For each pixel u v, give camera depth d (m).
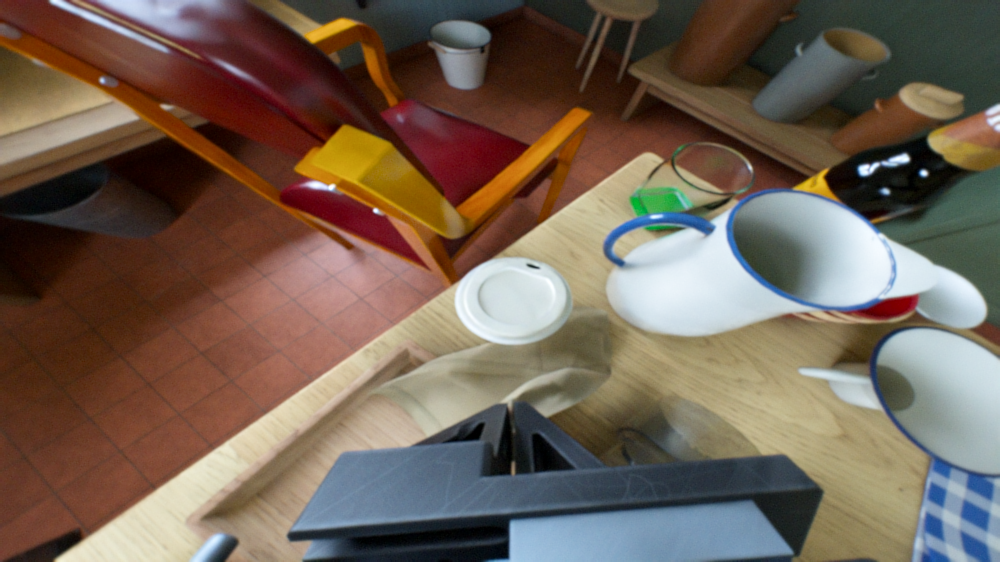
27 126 0.680
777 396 0.296
